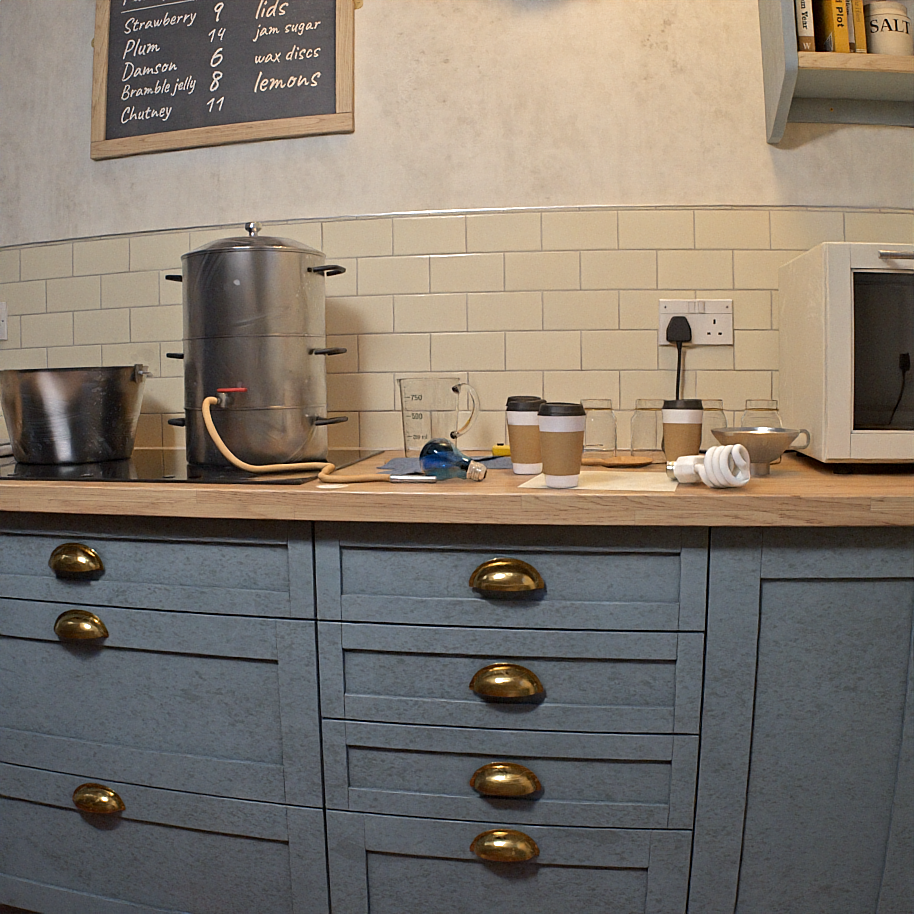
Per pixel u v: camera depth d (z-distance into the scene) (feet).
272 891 4.433
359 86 5.872
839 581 3.783
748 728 3.886
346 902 4.330
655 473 4.470
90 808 4.464
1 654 4.616
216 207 6.130
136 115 6.145
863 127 5.290
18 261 6.432
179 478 4.396
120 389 5.257
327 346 6.037
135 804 4.509
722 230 5.499
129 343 6.308
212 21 5.981
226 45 5.977
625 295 5.650
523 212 5.722
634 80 5.540
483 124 5.746
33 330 6.453
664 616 3.917
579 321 5.719
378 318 5.957
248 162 6.060
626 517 3.781
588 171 5.650
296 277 4.899
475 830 4.167
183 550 4.342
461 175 5.802
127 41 6.112
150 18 6.065
